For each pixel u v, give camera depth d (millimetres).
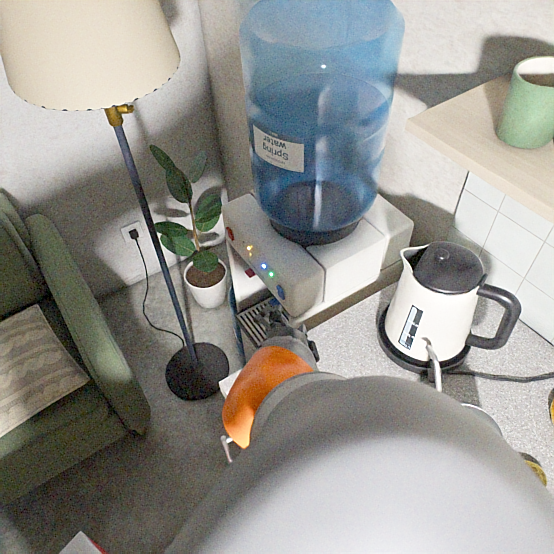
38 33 858
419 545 201
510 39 796
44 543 1646
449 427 223
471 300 837
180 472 1760
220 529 233
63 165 1783
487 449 222
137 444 1834
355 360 983
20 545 1648
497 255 999
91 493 1734
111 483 1751
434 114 760
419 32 937
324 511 210
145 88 954
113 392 1484
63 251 1666
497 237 978
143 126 1850
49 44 865
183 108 1892
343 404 237
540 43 760
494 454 222
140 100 1781
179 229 1903
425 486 206
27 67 903
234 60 1629
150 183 2028
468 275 822
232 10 1499
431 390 252
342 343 1010
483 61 850
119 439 1851
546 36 749
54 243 1681
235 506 233
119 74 914
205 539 238
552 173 656
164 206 2143
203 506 260
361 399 237
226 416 599
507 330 857
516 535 205
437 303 831
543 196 629
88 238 2040
